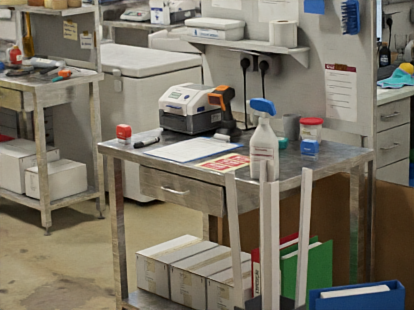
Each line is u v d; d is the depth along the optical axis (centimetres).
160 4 840.7
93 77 573.6
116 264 415.4
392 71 519.0
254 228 443.9
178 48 676.8
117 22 874.8
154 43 682.6
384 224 391.5
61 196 581.1
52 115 664.1
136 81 595.2
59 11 553.2
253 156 347.8
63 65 584.4
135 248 546.8
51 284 500.5
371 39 370.4
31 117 636.1
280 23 386.7
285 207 428.7
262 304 341.0
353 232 386.9
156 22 847.8
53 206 570.9
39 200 579.1
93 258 534.2
